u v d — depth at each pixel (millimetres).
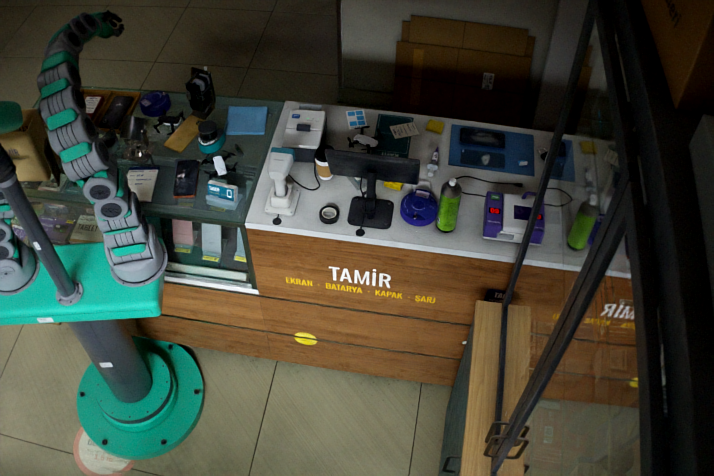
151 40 4205
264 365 2826
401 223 2030
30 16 4502
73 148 1641
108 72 4033
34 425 2677
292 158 1986
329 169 1992
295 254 2135
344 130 2272
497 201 1978
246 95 3831
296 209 2076
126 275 2007
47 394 2763
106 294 2018
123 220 1856
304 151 2142
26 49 4254
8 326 2971
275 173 1952
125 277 2016
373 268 2116
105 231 1884
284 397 2737
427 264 2047
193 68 2250
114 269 2010
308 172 2165
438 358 2489
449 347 2412
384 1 3195
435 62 3373
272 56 4037
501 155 2180
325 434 2636
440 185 2114
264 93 3835
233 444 2621
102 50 4176
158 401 2586
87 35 1809
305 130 2158
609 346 1248
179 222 2407
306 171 2168
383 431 2634
